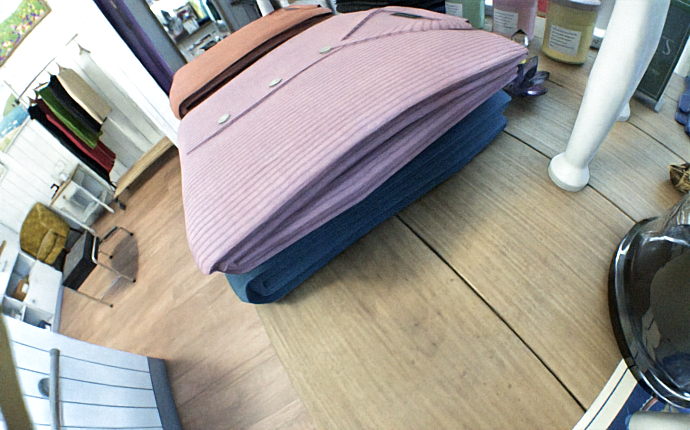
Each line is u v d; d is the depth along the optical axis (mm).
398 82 149
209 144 196
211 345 1068
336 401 161
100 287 1612
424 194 230
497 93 209
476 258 186
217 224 142
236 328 1080
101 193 2155
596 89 113
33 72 1117
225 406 896
